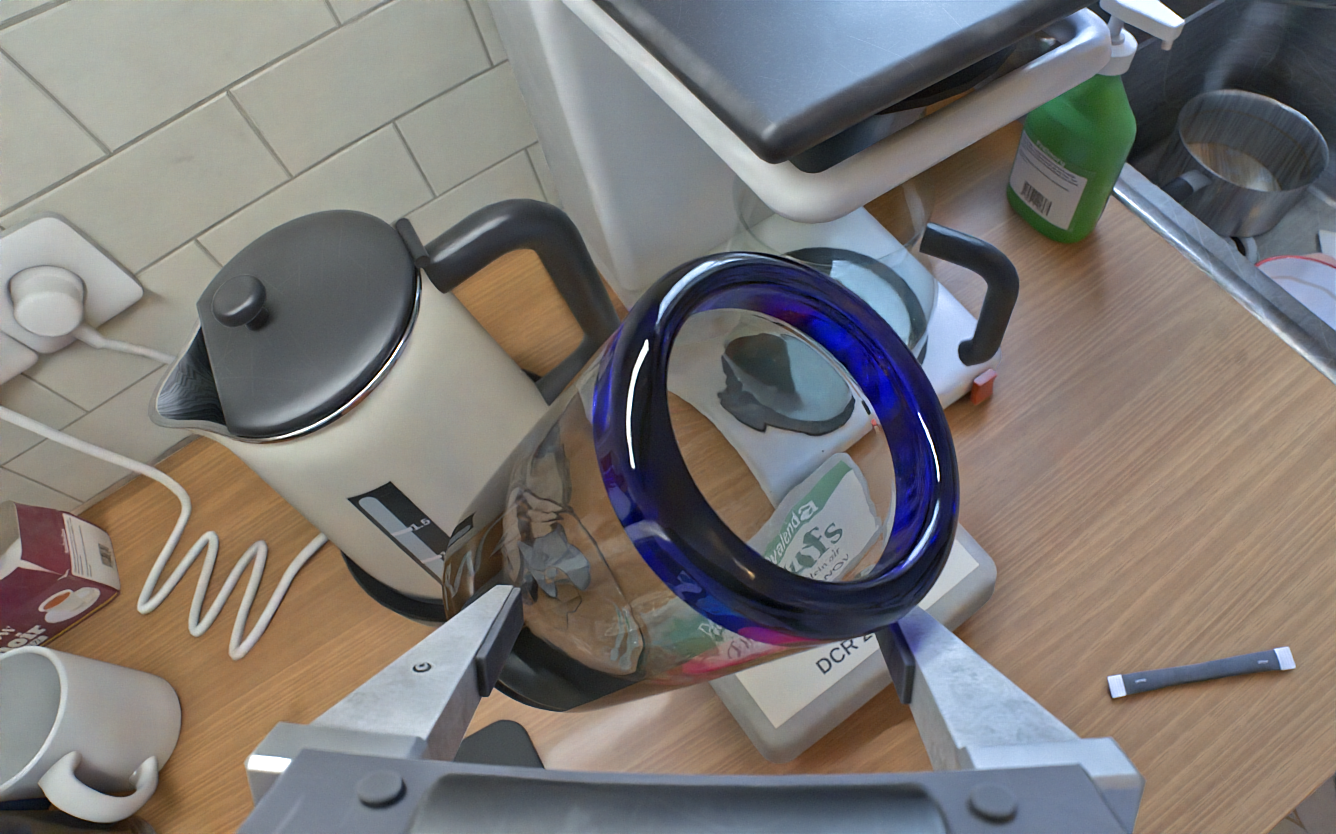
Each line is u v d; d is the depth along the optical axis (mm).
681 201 463
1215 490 437
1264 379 466
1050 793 89
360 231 324
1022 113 250
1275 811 351
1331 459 434
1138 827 358
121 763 401
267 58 391
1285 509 424
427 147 497
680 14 220
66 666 379
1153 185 552
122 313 449
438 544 381
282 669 458
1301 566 407
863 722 405
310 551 487
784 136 194
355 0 395
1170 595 412
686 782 94
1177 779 365
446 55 454
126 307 438
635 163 417
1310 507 422
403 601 453
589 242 526
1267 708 375
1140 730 380
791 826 71
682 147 427
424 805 72
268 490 524
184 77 372
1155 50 648
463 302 581
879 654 357
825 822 71
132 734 405
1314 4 512
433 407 328
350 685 449
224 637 473
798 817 72
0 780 380
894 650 153
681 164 438
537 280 582
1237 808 355
